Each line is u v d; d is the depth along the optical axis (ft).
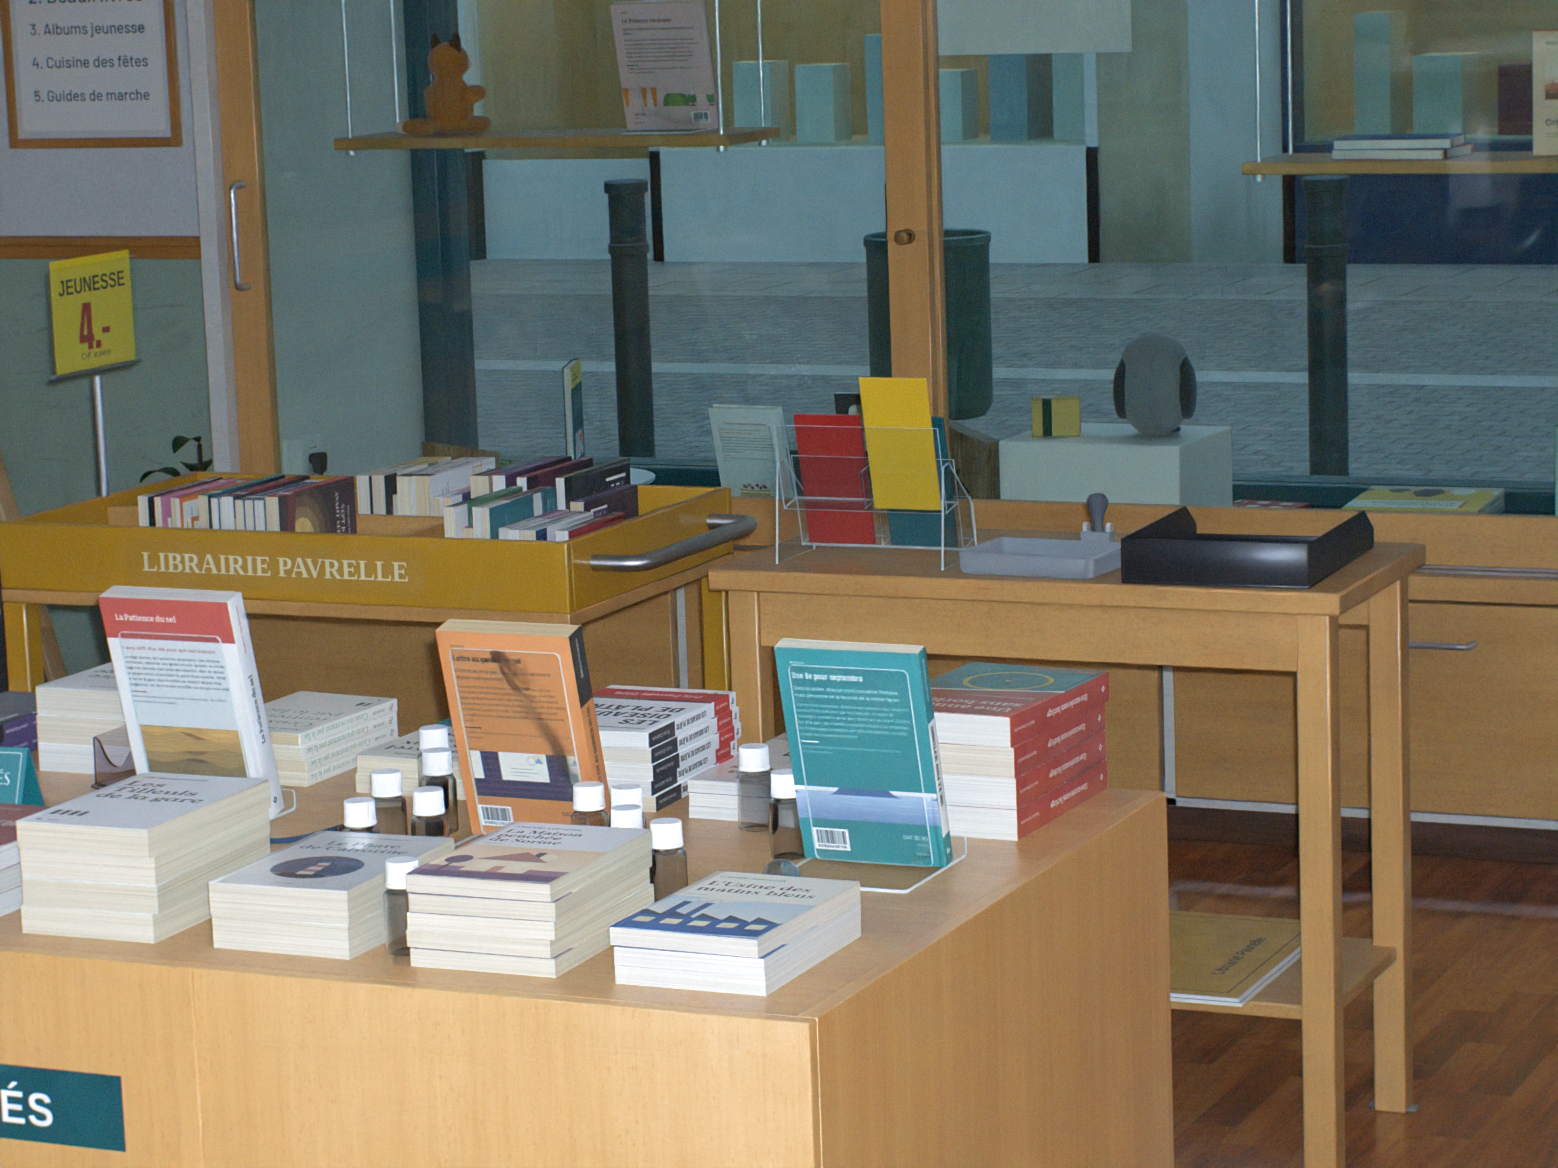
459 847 11.617
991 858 12.389
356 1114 11.271
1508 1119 18.189
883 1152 11.126
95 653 29.010
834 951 11.335
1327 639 16.949
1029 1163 12.186
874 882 12.138
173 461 28.456
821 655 12.119
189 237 28.041
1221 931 18.462
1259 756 23.345
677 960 10.997
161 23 27.863
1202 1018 20.005
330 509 19.290
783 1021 10.656
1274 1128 18.181
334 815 13.320
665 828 11.798
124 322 20.261
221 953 11.574
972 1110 11.734
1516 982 20.455
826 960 11.256
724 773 13.135
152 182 28.144
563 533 18.290
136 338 28.414
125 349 20.278
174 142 27.945
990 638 17.619
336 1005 11.238
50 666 21.458
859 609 17.861
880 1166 11.109
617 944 11.078
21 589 19.399
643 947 11.045
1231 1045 19.517
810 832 12.400
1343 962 17.979
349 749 14.033
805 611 17.973
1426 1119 18.232
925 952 11.355
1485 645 22.669
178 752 13.292
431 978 11.216
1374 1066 18.354
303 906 11.485
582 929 11.353
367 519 19.525
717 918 11.117
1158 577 17.210
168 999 11.474
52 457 28.882
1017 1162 12.091
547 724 12.753
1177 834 23.824
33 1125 11.749
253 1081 11.399
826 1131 10.756
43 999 11.659
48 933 11.861
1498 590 22.574
